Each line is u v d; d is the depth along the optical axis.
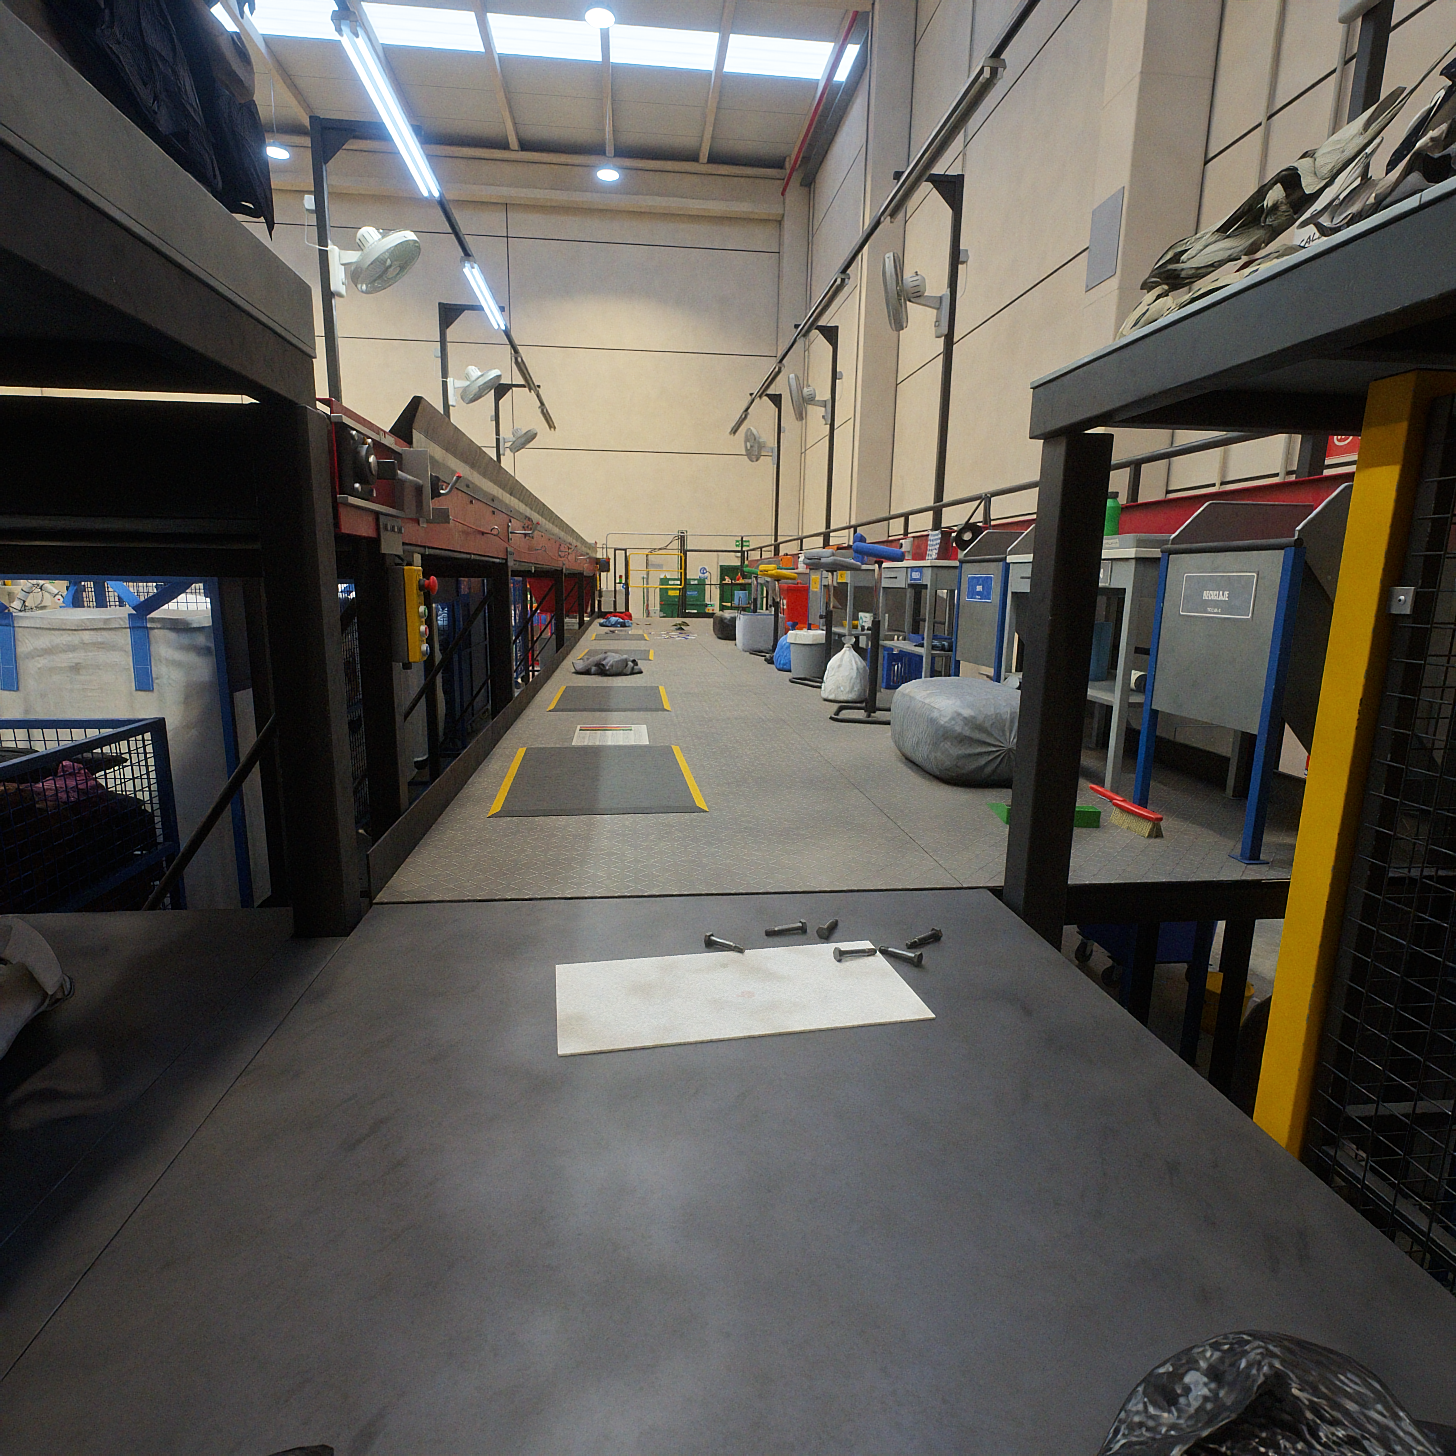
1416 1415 0.639
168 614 4.272
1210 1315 0.724
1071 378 1.360
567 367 16.757
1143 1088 1.050
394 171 15.492
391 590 1.753
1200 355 1.053
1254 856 1.918
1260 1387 0.557
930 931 1.512
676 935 1.478
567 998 1.244
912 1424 0.627
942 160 9.403
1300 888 1.053
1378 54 2.154
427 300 16.251
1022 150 7.502
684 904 1.619
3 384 1.299
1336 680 0.998
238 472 1.406
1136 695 2.540
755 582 7.956
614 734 3.358
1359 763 0.980
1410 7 3.786
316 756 1.393
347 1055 1.095
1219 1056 2.722
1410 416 0.904
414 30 12.576
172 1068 1.060
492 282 16.310
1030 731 1.556
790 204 16.186
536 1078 1.051
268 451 1.295
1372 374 1.354
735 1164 0.902
